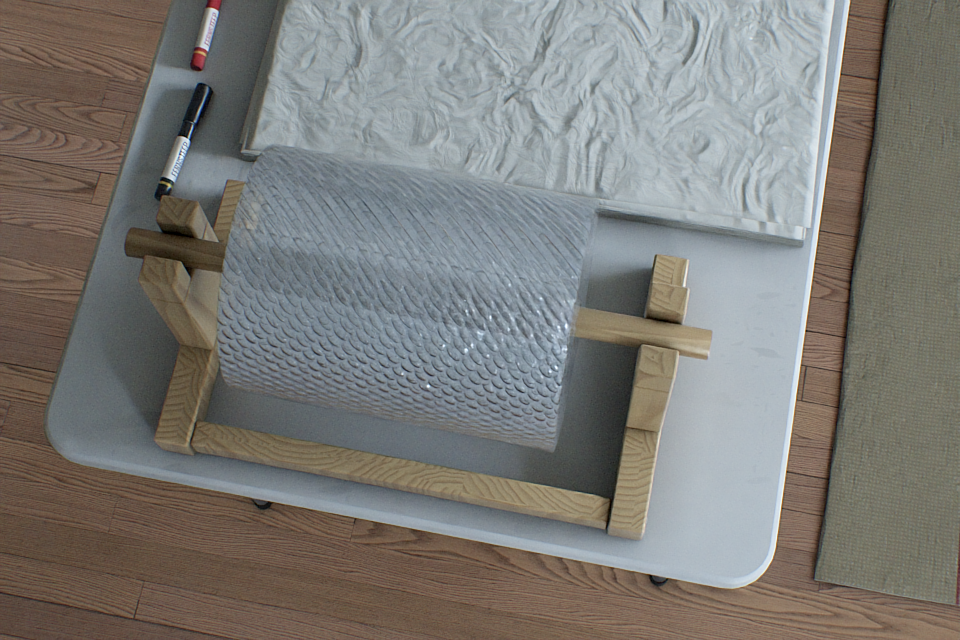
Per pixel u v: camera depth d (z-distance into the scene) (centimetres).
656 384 134.6
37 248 241.2
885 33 250.7
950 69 248.5
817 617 219.4
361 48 165.6
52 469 228.9
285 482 151.5
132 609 221.5
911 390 230.0
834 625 219.0
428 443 152.6
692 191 159.1
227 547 224.4
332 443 152.8
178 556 224.0
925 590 219.4
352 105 163.2
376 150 161.3
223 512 226.2
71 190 244.6
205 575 223.0
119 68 252.0
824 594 220.5
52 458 229.5
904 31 250.7
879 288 235.4
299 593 221.9
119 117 248.9
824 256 238.5
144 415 154.1
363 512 150.5
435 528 150.2
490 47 165.3
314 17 167.0
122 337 157.0
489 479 147.8
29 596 222.4
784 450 151.8
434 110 162.8
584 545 148.8
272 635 219.9
